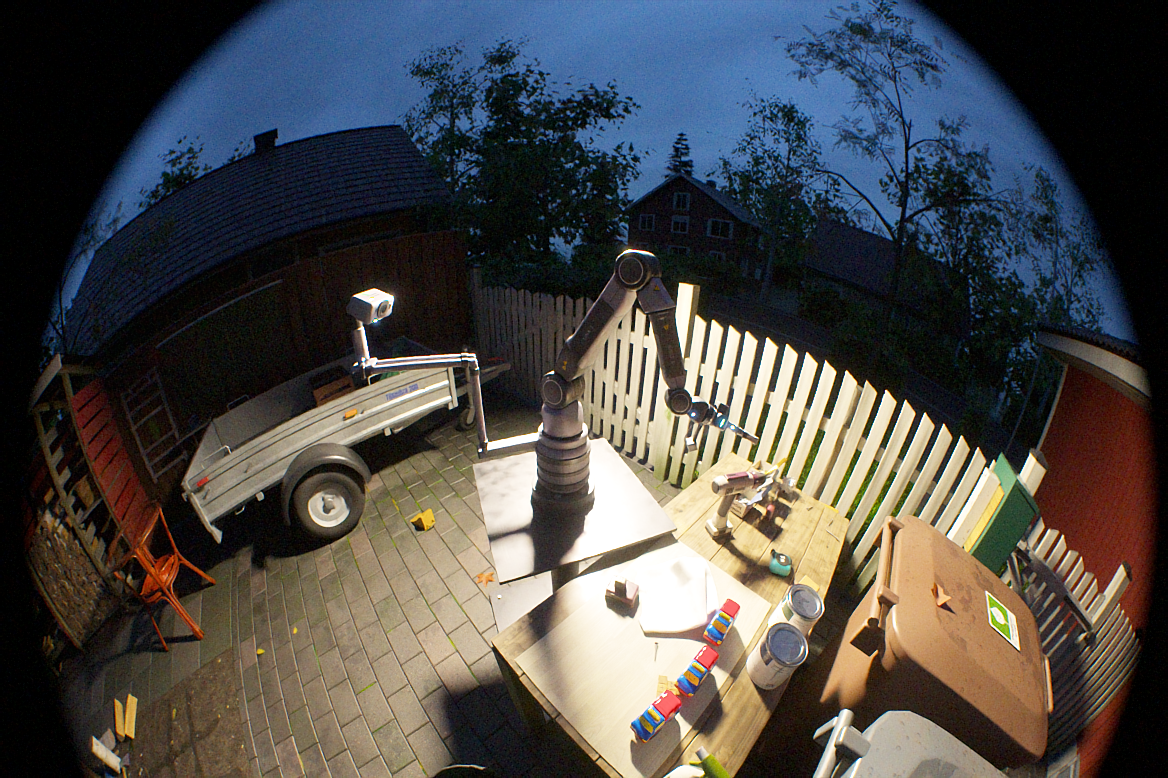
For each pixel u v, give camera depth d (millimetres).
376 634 1467
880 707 510
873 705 527
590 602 838
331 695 1176
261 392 2164
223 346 1669
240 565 1620
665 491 2442
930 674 381
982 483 738
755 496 1099
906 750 273
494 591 1726
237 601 1411
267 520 1987
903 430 1160
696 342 1846
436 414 3285
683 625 774
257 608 1417
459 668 1399
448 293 3198
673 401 712
